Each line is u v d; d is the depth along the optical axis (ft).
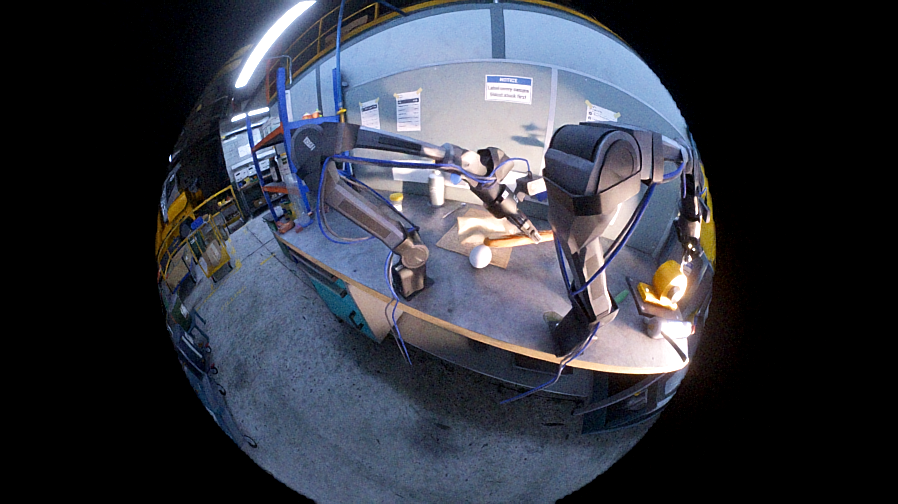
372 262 1.793
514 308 1.318
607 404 1.351
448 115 2.311
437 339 3.387
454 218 2.563
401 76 2.139
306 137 0.586
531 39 1.170
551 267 1.687
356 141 0.742
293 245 2.083
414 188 3.354
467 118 2.232
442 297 1.437
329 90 2.814
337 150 0.684
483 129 2.238
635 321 0.982
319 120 2.609
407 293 1.411
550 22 0.795
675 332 0.543
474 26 1.320
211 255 4.406
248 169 9.453
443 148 0.939
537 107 1.727
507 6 0.850
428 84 2.103
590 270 0.552
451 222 2.465
